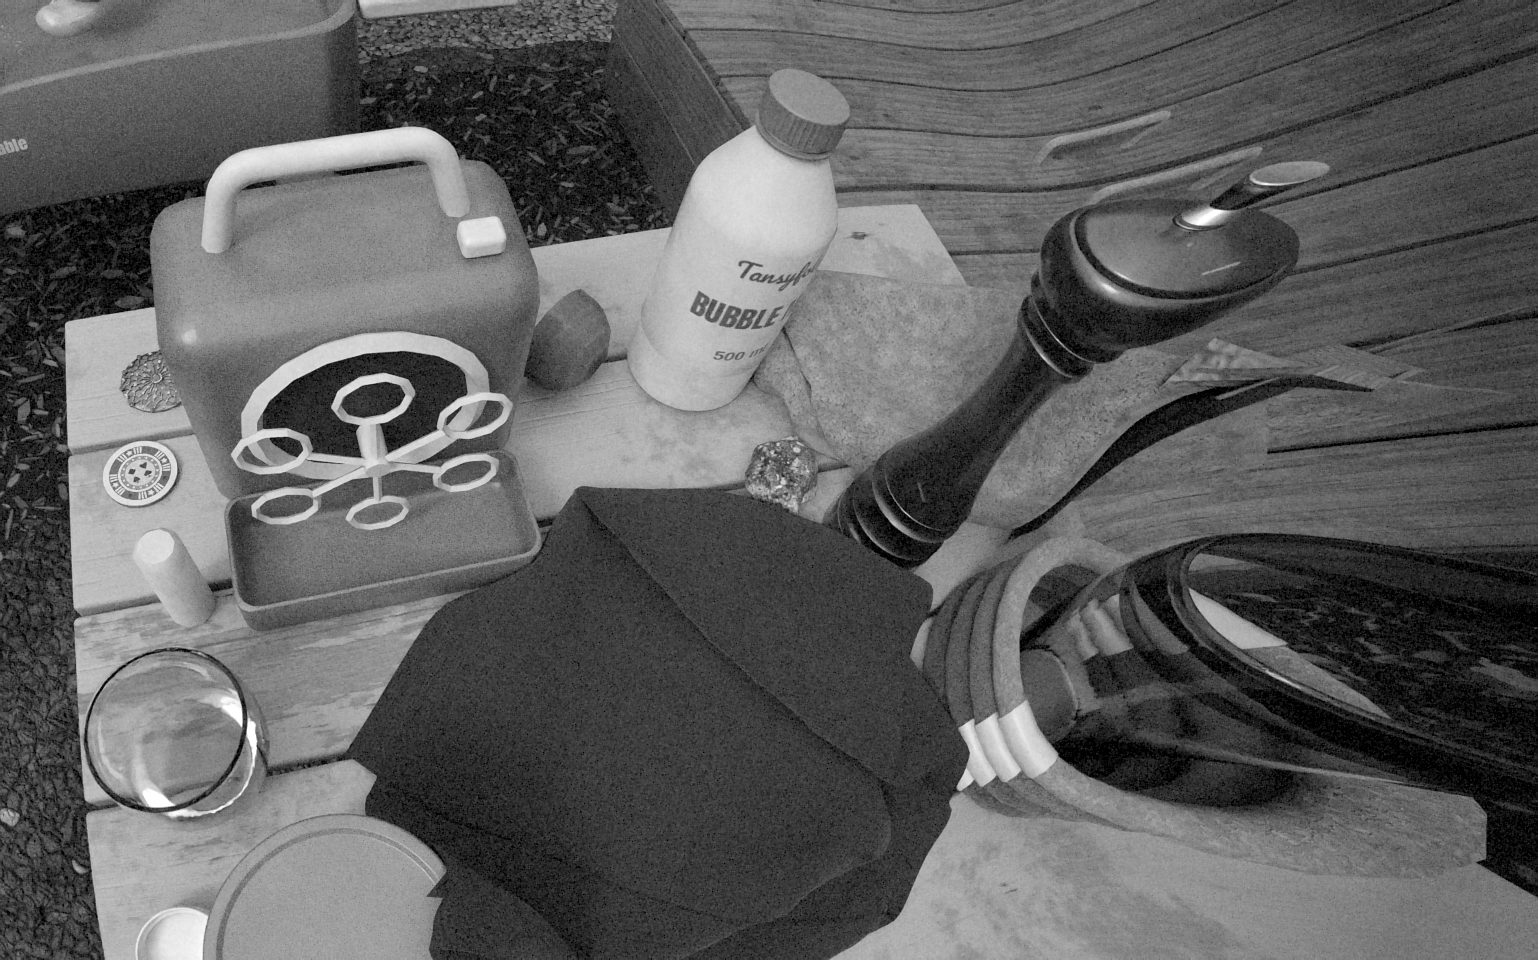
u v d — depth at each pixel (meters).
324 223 0.340
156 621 0.417
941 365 0.471
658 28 1.156
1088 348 0.251
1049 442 0.365
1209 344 0.310
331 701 0.400
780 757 0.372
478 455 0.386
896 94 1.052
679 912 0.346
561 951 0.311
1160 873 0.360
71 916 0.808
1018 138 1.039
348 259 0.332
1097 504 0.752
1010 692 0.332
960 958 0.338
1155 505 0.753
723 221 0.367
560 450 0.467
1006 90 1.103
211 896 0.359
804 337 0.472
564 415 0.478
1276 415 0.363
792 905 0.331
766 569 0.408
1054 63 1.129
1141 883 0.357
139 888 0.359
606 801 0.366
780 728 0.381
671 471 0.462
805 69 1.055
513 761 0.383
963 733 0.363
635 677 0.398
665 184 1.250
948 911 0.348
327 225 0.340
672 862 0.355
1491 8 1.071
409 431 0.395
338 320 0.325
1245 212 0.230
